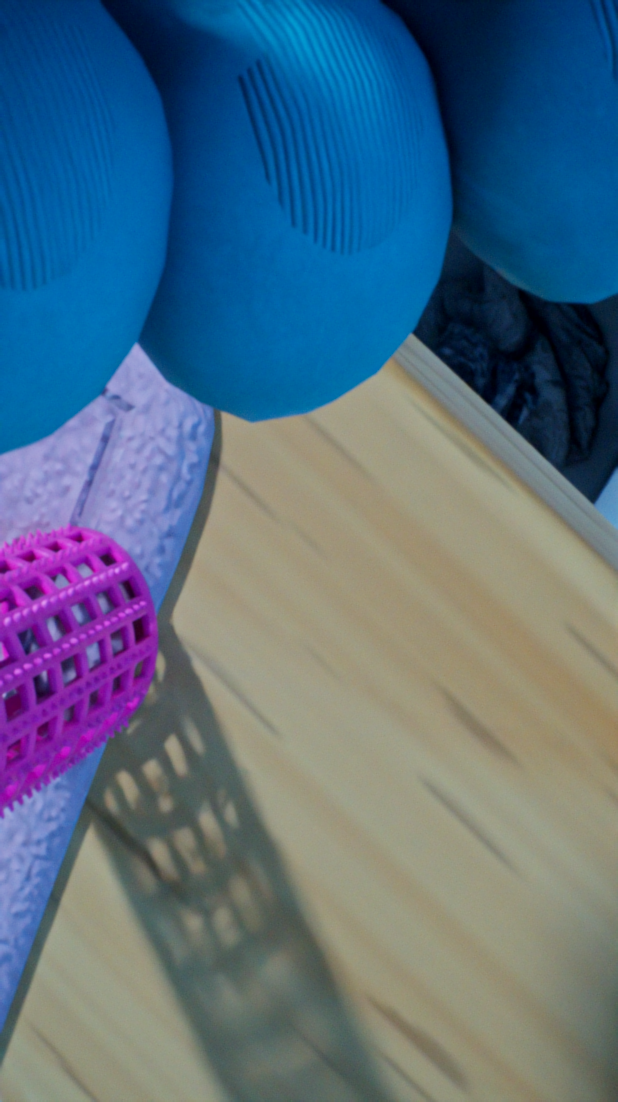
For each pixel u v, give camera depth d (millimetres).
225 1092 167
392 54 60
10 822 169
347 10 60
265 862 161
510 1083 156
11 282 51
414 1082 159
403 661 153
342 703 156
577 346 1041
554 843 151
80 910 169
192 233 59
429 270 65
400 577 152
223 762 161
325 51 58
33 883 169
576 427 1050
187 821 163
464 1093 158
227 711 160
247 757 160
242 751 160
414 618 152
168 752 163
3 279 51
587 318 1050
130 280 56
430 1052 158
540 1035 154
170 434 156
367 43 59
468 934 155
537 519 148
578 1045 153
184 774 163
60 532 155
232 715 160
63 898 170
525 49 60
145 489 158
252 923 163
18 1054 175
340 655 155
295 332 61
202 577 159
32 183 50
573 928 152
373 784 156
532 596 148
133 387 157
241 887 162
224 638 159
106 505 160
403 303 64
